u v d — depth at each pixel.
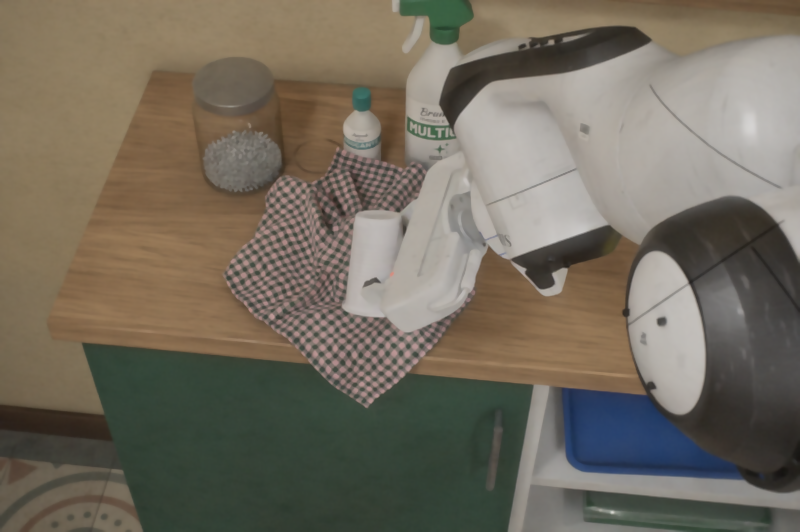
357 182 1.275
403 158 1.312
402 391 1.187
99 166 1.567
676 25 1.293
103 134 1.520
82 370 1.950
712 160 0.499
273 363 1.174
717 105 0.494
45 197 1.627
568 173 0.796
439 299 0.931
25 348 1.919
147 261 1.191
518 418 1.202
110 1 1.352
